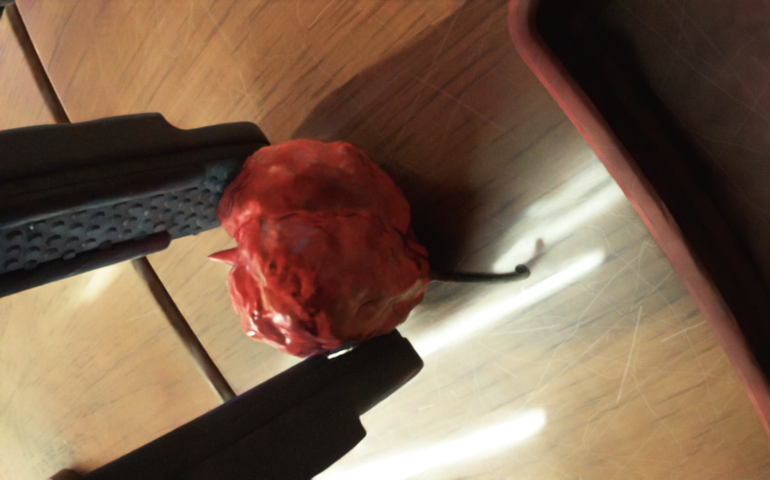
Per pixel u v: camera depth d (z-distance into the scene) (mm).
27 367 275
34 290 234
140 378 206
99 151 88
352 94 121
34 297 237
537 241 112
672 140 89
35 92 184
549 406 123
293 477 75
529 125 105
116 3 148
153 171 95
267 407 80
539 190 108
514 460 132
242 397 80
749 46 78
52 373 256
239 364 171
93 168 86
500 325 122
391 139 120
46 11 167
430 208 121
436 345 132
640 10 85
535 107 103
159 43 144
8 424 349
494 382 128
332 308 92
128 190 90
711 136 86
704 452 107
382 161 123
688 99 86
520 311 119
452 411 136
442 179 118
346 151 103
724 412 102
